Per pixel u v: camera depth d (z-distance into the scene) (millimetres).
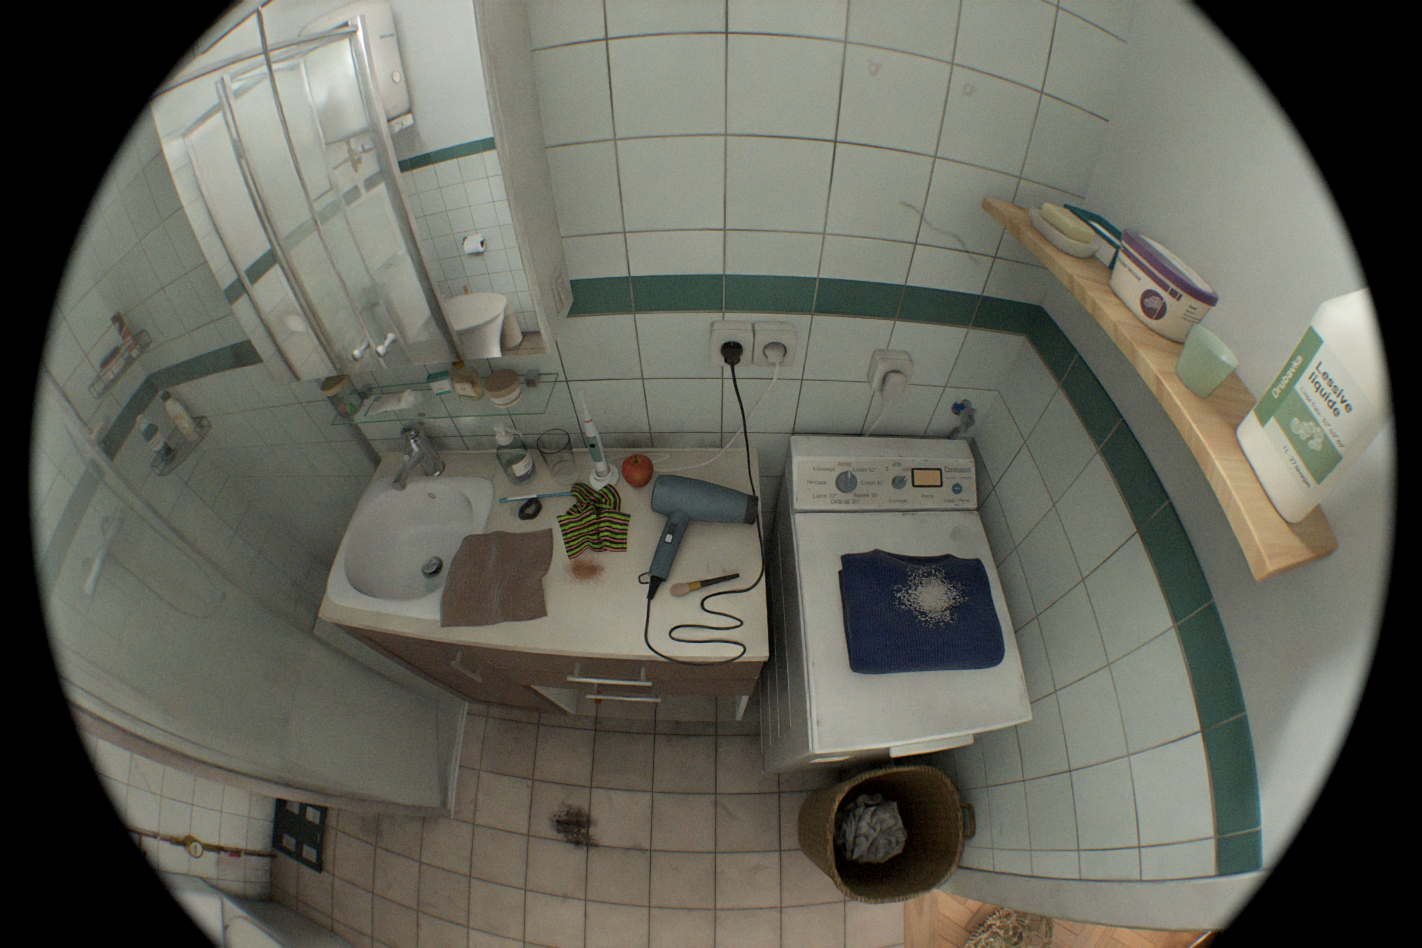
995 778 764
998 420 890
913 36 389
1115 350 534
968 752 897
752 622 806
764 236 657
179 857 467
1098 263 426
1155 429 465
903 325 776
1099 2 255
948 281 696
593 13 380
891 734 642
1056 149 475
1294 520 180
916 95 458
